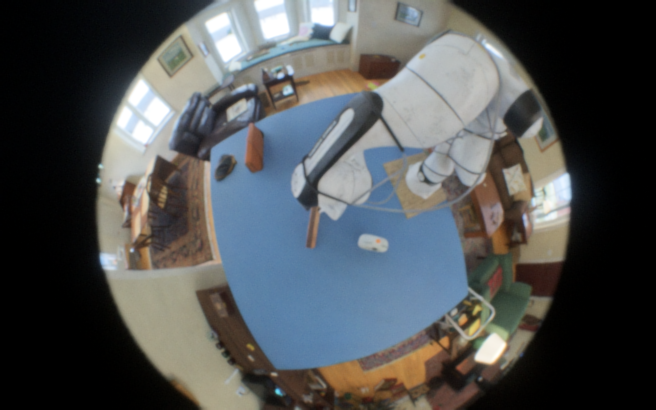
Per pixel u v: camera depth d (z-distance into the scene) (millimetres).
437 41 51
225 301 609
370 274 593
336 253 613
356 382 1063
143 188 893
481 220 1112
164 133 1176
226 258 607
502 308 572
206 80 1027
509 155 1011
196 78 858
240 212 651
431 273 582
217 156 723
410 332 520
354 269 598
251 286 582
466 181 317
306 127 737
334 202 301
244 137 740
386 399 854
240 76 1458
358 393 981
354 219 639
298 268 601
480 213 1112
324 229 632
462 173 320
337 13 858
